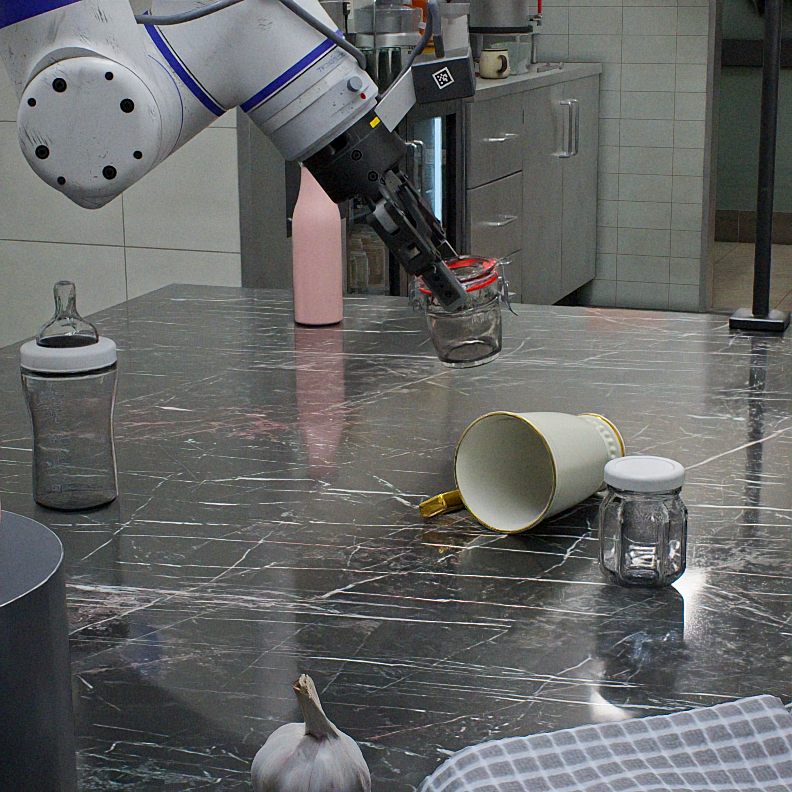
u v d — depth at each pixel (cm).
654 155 622.2
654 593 109.0
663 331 186.9
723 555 115.9
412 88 134.7
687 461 137.9
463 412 153.6
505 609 106.5
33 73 117.4
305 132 133.1
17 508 127.3
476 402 157.1
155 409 155.6
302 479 133.9
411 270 133.8
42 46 117.0
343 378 166.7
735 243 783.4
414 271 134.0
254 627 103.9
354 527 122.3
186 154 273.8
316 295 190.1
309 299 190.4
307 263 189.4
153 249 280.0
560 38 625.1
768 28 181.5
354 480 133.5
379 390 161.9
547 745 71.2
